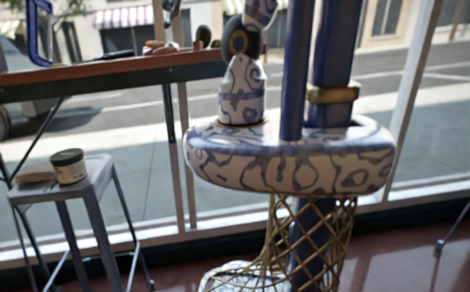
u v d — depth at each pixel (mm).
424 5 1217
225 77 627
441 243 1472
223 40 605
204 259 1626
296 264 773
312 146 503
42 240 1715
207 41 916
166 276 1535
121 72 861
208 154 577
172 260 1602
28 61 5513
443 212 1680
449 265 1398
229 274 1136
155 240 1543
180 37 1139
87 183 830
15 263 1504
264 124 644
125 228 1742
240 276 1120
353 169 494
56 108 1099
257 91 615
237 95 615
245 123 638
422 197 1628
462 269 1368
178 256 1594
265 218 1575
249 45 580
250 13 552
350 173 498
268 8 547
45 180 895
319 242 713
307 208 629
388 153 489
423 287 1298
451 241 1547
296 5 432
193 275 1520
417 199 1630
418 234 1626
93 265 1553
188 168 1398
